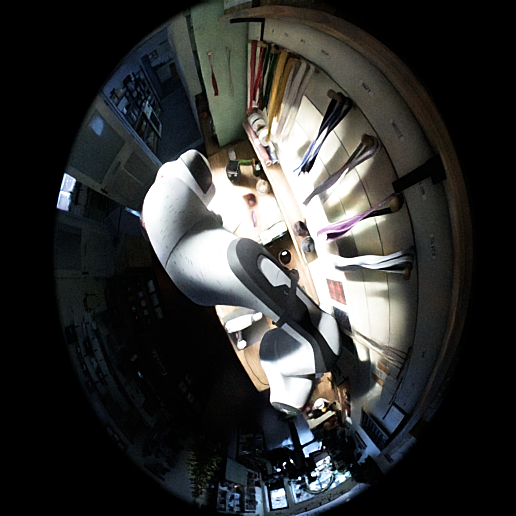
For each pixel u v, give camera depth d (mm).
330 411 1120
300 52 122
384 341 258
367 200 242
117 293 680
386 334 249
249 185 901
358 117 148
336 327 172
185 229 129
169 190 124
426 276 99
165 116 1691
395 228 178
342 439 764
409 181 100
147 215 115
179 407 880
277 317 140
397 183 133
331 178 262
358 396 473
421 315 109
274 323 159
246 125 607
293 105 269
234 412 1593
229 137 898
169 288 1619
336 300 573
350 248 376
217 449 1391
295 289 151
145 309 1150
